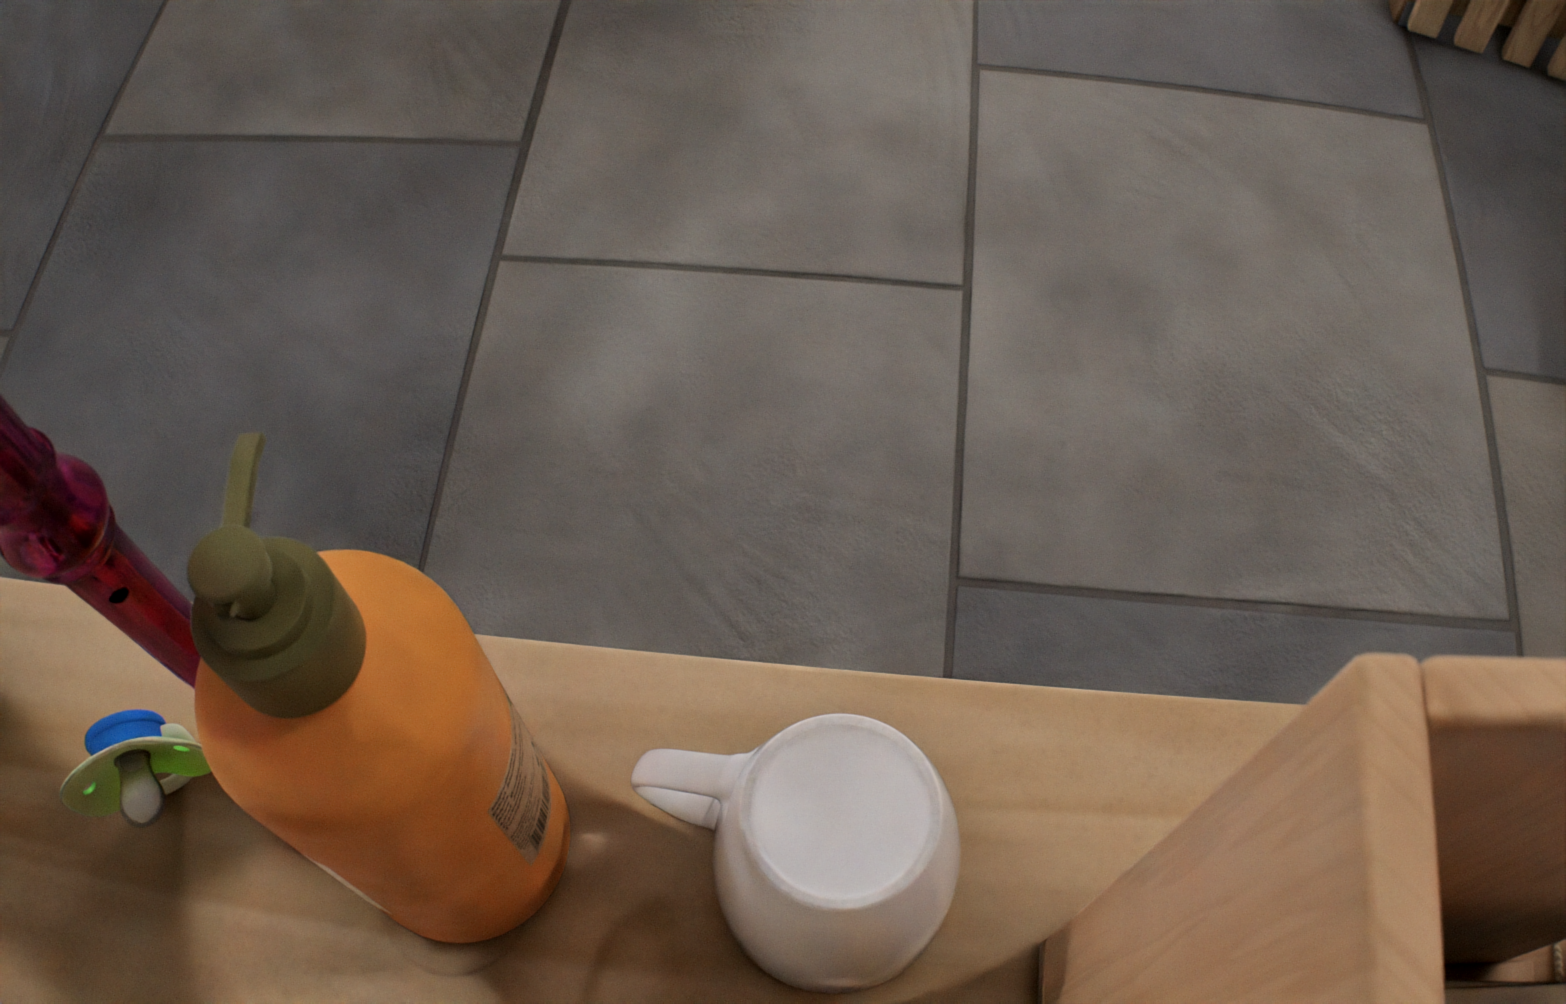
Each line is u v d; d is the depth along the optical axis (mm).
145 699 507
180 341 1638
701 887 474
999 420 1565
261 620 291
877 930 382
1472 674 191
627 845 481
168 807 487
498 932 458
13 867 475
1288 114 1773
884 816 382
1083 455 1543
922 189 1715
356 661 314
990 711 501
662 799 467
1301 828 209
